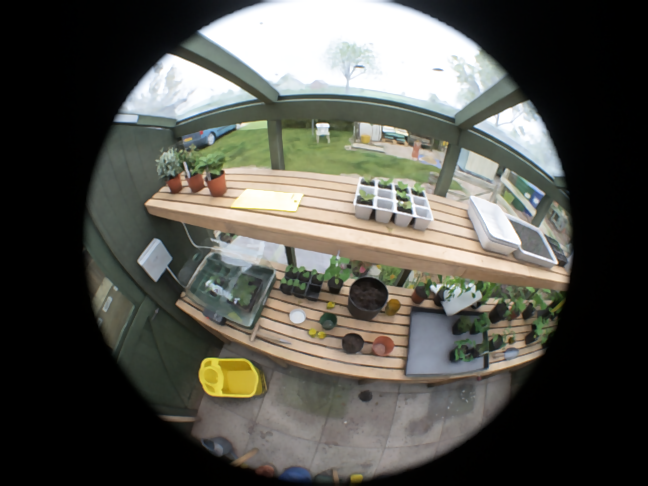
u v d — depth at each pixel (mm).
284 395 1275
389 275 1836
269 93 522
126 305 1364
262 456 722
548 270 383
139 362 540
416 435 876
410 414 1078
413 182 4113
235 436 842
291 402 1228
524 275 386
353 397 1281
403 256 476
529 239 459
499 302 823
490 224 525
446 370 712
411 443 813
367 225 530
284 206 580
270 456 740
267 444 848
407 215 495
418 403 1153
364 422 1077
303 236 512
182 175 855
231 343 1595
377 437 937
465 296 899
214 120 657
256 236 562
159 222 800
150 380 575
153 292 771
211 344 1377
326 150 5407
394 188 589
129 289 596
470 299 873
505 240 401
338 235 499
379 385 1355
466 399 1032
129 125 391
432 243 495
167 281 902
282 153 774
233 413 1040
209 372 1087
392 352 843
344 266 2380
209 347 1359
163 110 2243
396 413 1112
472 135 471
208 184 588
